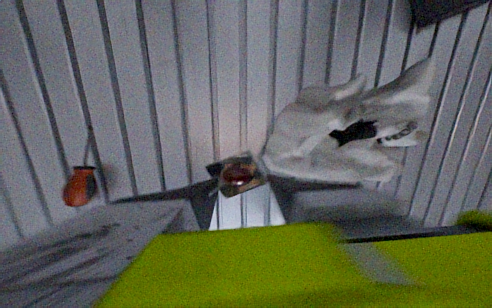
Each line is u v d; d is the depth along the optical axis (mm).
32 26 131
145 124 159
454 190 229
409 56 175
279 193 73
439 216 237
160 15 139
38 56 136
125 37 140
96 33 137
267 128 175
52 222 170
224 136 171
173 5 144
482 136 212
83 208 171
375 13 160
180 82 159
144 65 149
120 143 160
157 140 171
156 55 146
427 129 199
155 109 167
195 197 53
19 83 139
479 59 185
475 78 190
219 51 151
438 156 211
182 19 142
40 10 129
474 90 194
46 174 159
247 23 149
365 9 159
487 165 225
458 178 224
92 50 139
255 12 147
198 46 148
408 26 167
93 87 146
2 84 140
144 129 160
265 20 150
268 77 162
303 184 64
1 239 168
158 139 174
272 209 200
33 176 160
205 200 66
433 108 193
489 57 186
